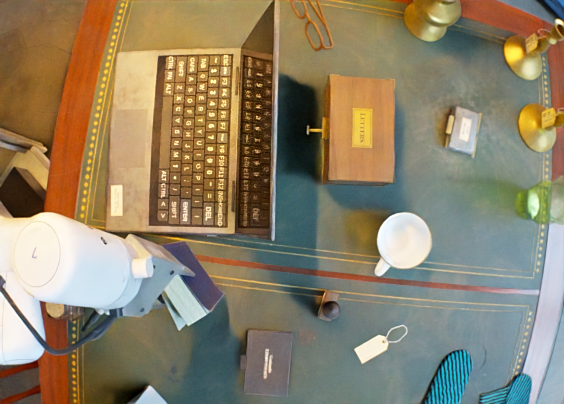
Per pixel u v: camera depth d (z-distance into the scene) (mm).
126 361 818
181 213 809
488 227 829
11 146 1335
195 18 839
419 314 824
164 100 816
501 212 830
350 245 827
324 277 825
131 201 811
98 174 829
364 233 828
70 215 826
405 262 790
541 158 835
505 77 839
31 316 384
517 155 834
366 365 820
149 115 816
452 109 834
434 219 829
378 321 823
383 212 829
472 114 812
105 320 466
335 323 822
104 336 819
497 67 840
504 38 842
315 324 822
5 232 375
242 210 745
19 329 367
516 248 828
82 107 833
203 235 826
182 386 817
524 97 838
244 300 823
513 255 828
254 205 673
